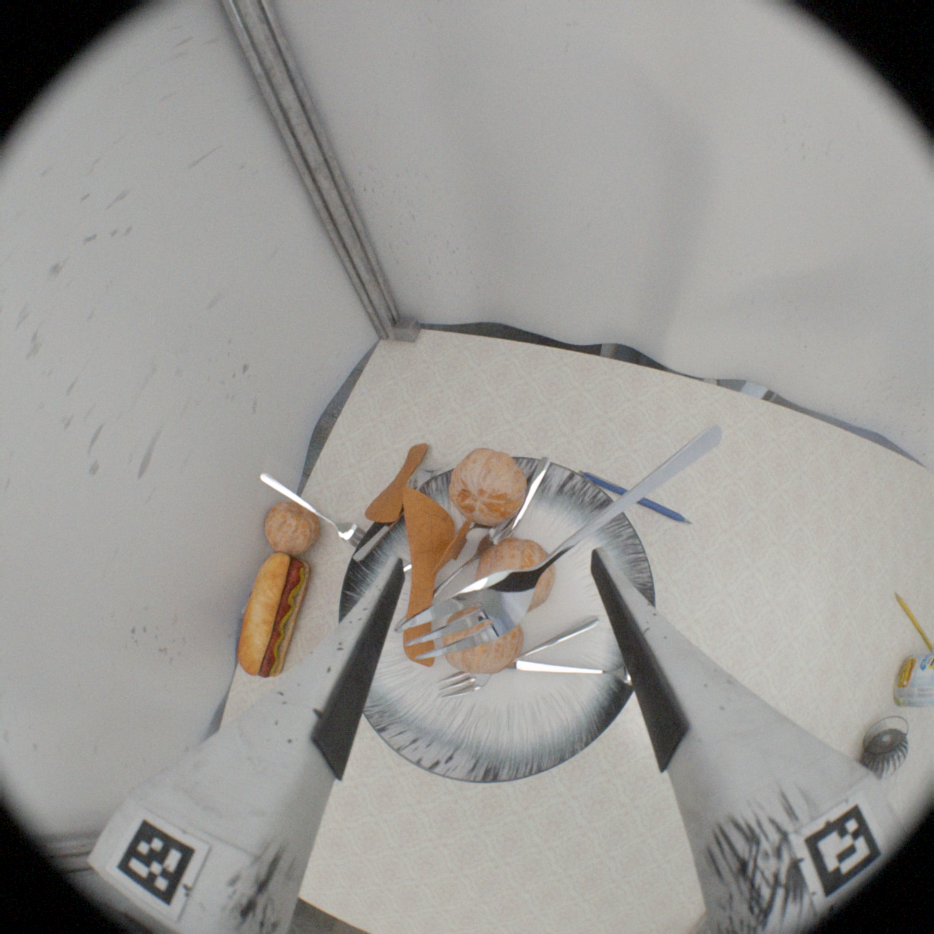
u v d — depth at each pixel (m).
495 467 0.305
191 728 0.323
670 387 0.448
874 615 0.269
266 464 0.407
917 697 0.162
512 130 0.250
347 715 0.074
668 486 0.397
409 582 0.353
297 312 0.405
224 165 0.228
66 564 0.184
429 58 0.196
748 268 0.280
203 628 0.348
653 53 0.141
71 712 0.163
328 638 0.090
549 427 0.451
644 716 0.073
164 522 0.283
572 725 0.268
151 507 0.266
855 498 0.335
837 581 0.305
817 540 0.332
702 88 0.147
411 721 0.283
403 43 0.182
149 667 0.258
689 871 0.203
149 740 0.254
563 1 0.116
